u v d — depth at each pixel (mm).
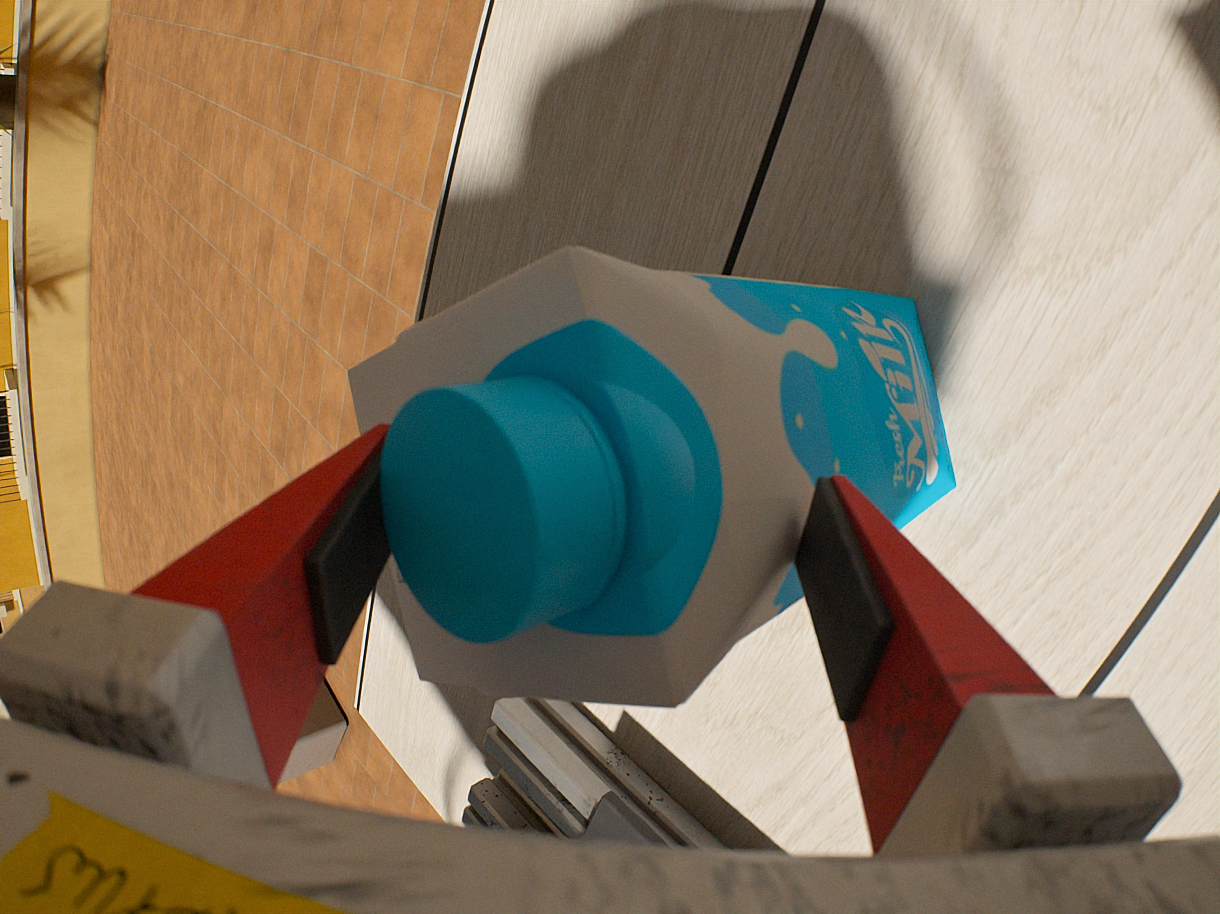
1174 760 148
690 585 84
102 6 3776
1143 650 153
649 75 228
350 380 121
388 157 1782
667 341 89
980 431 176
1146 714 153
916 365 158
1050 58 148
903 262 183
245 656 60
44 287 4417
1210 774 142
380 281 1879
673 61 220
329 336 2115
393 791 2323
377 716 431
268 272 2368
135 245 3612
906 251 182
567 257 82
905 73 173
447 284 316
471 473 75
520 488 70
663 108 226
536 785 277
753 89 204
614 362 82
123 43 3592
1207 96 126
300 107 2083
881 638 72
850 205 190
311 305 2172
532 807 313
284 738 69
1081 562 162
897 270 185
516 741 281
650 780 272
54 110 3898
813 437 108
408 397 107
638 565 81
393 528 88
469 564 78
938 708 60
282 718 68
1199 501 141
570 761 270
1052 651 169
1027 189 158
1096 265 150
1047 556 168
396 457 85
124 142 3651
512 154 277
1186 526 144
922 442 148
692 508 87
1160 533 148
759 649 233
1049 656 170
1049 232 157
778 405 103
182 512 3540
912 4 167
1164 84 132
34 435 4842
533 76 263
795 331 117
